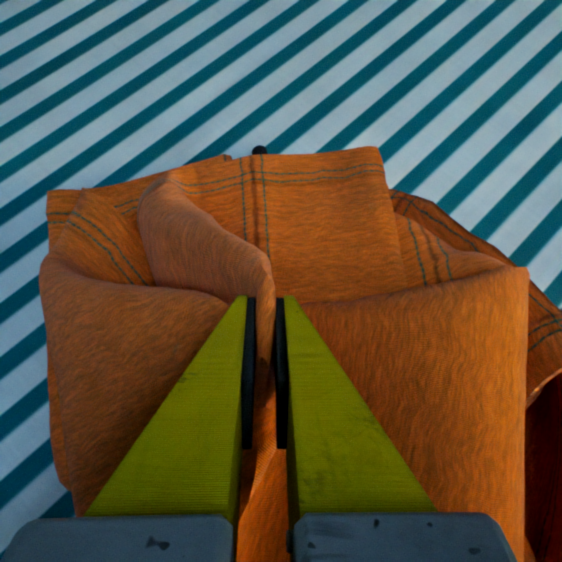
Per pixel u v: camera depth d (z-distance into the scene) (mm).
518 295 159
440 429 149
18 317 209
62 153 243
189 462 65
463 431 147
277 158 228
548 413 189
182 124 251
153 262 176
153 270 178
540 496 177
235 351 91
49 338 166
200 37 276
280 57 270
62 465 170
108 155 243
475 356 152
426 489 142
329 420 73
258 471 116
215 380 82
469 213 232
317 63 269
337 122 253
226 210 217
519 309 158
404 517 53
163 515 54
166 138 247
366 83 263
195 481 62
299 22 281
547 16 284
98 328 148
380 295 172
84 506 148
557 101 259
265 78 264
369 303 169
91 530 51
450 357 153
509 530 136
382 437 70
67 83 261
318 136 249
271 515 153
